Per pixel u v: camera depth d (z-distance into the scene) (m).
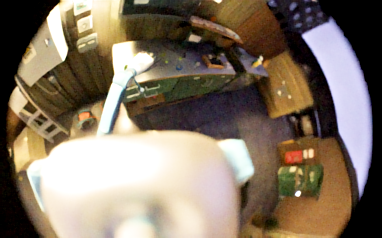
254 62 1.584
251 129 2.607
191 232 0.085
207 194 0.097
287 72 2.087
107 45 0.566
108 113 0.424
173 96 1.304
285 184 2.780
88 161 0.069
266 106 3.298
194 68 0.939
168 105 1.702
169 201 0.085
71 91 0.698
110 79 1.047
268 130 3.153
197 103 1.960
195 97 1.855
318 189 1.497
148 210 0.086
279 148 3.283
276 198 3.032
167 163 0.099
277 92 2.655
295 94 2.157
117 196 0.069
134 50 0.696
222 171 0.121
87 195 0.052
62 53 0.206
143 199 0.085
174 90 1.137
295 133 6.155
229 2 0.445
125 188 0.072
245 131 2.460
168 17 0.412
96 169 0.069
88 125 1.037
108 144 0.099
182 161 0.106
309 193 1.995
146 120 1.506
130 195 0.076
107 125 0.445
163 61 0.803
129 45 0.679
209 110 2.054
